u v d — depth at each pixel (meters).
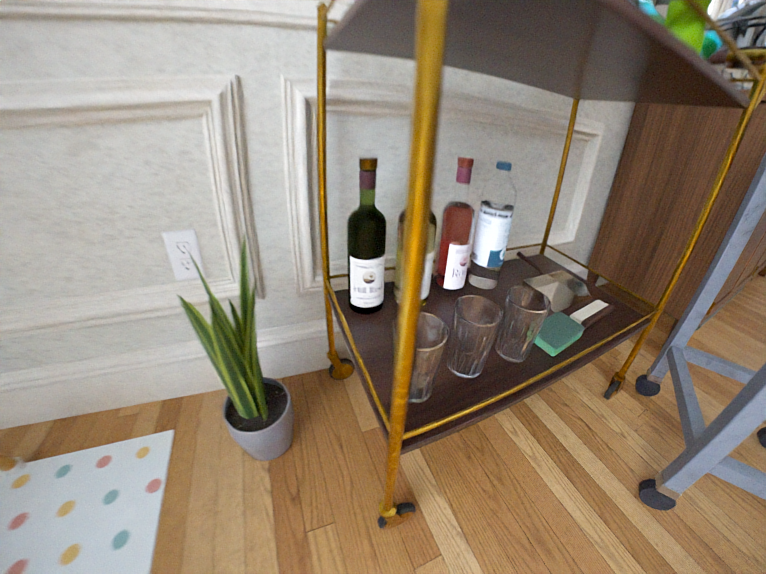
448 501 0.515
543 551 0.427
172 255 0.544
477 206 0.823
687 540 0.414
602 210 1.116
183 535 0.412
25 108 0.330
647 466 0.554
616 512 0.475
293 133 0.539
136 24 0.369
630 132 0.932
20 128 0.352
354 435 0.645
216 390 0.711
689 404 0.485
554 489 0.528
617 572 0.386
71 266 0.467
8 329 0.429
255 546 0.417
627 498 0.497
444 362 0.487
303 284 0.688
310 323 0.756
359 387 0.779
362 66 0.547
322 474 0.552
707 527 0.428
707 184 0.732
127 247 0.503
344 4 0.475
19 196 0.387
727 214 0.693
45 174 0.394
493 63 0.462
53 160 0.392
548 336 0.514
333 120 0.575
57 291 0.471
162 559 0.375
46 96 0.342
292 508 0.484
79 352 0.535
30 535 0.357
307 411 0.693
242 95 0.485
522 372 0.467
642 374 0.820
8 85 0.320
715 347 0.928
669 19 0.250
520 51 0.362
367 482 0.545
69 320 0.476
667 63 0.282
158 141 0.456
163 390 0.646
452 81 0.634
